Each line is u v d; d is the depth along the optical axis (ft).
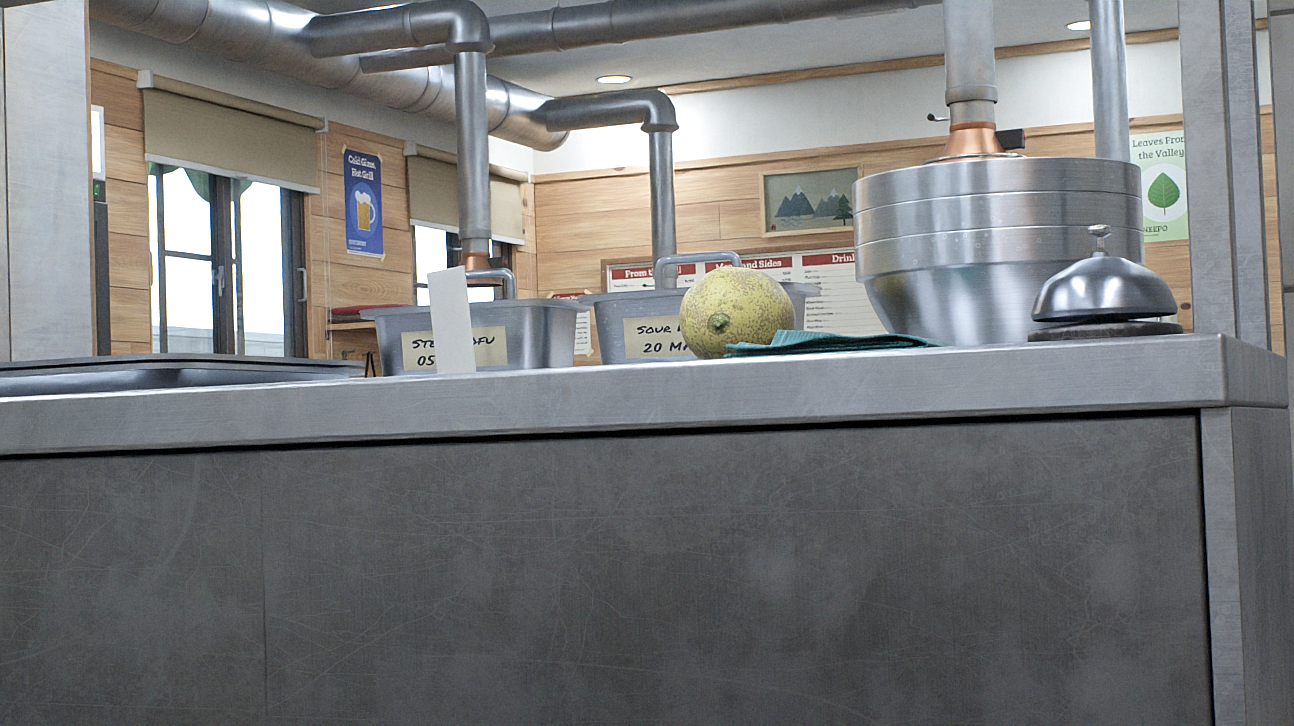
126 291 21.429
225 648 4.136
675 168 30.372
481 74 22.054
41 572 4.328
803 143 29.626
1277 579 4.005
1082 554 3.390
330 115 25.635
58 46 6.332
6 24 6.104
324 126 25.108
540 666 3.786
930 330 4.202
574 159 31.100
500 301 4.857
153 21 20.224
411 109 25.673
